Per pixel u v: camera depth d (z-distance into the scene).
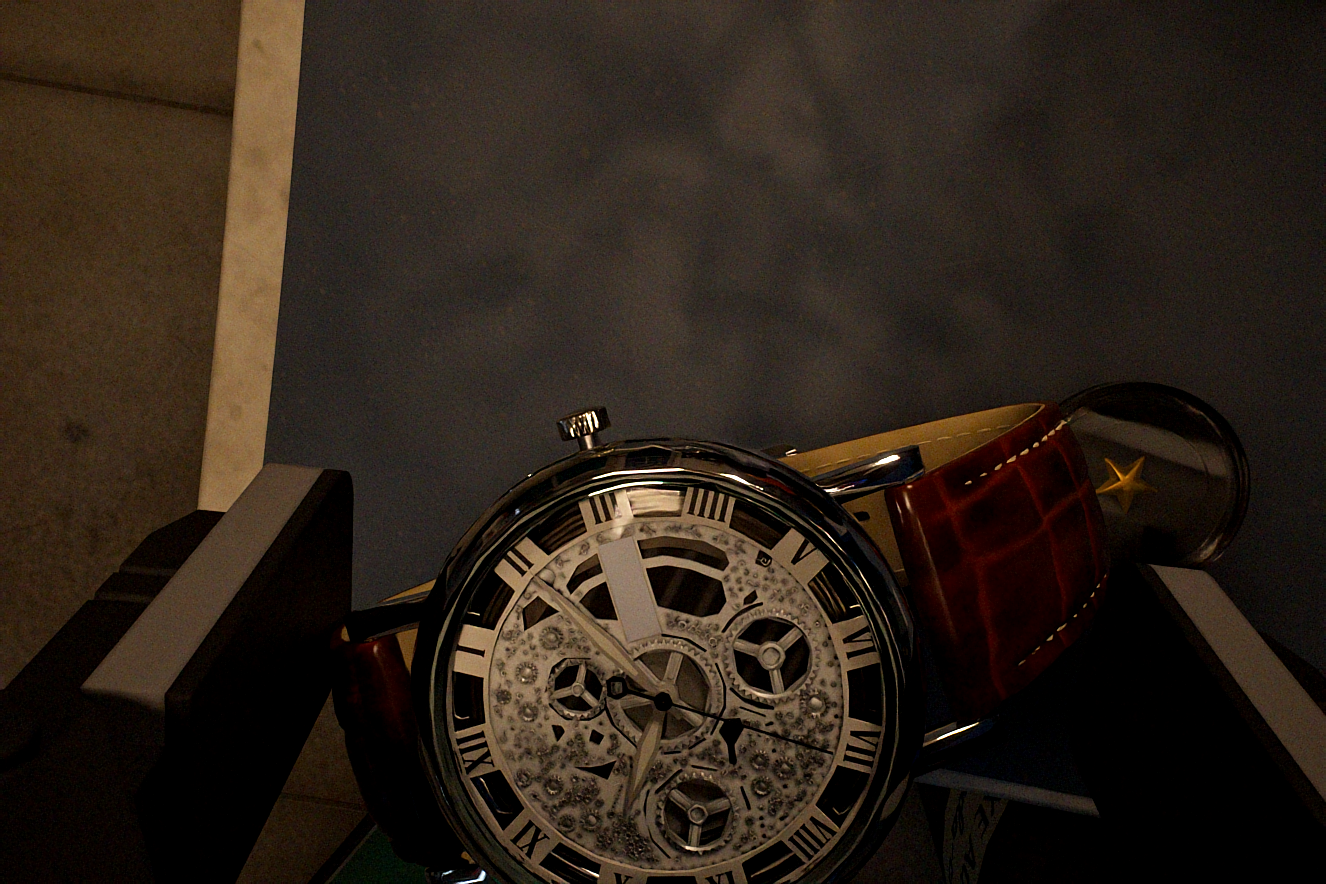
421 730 0.092
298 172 0.216
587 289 0.213
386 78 0.213
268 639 0.092
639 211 0.211
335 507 0.107
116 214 0.802
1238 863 0.088
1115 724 0.110
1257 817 0.086
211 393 0.223
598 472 0.089
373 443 0.220
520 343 0.215
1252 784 0.087
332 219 0.216
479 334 0.216
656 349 0.213
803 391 0.211
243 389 0.222
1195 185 0.201
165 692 0.077
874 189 0.206
